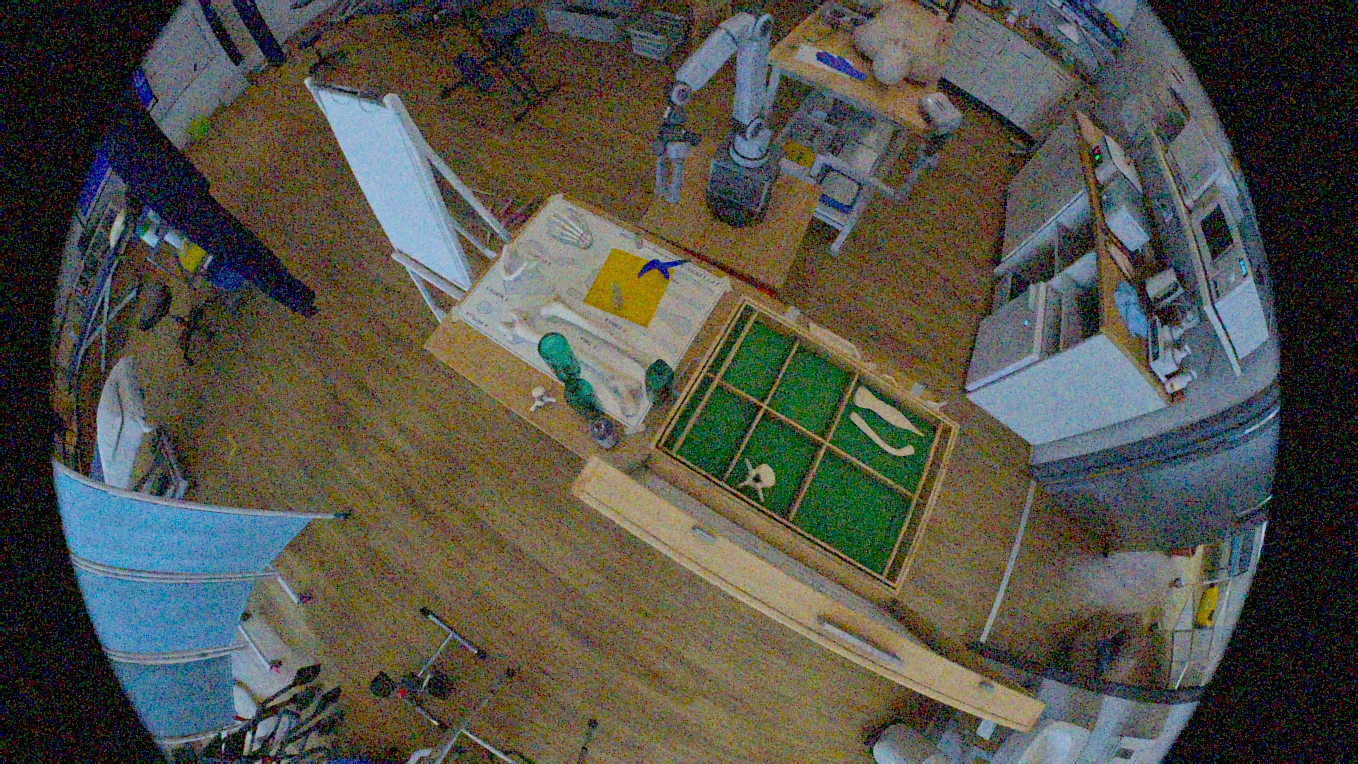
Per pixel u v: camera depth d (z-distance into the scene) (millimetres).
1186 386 828
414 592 1521
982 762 814
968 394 1809
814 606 302
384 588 1517
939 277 2047
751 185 1111
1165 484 956
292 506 1600
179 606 814
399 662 1419
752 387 816
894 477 763
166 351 1849
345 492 1638
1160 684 1142
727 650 1489
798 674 1456
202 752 444
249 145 2524
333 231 2105
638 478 556
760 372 826
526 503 1655
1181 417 828
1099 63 1335
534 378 986
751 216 1226
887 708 1394
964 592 1543
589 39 2707
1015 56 2001
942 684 278
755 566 311
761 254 1235
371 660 1410
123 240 1604
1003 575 1558
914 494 715
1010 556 1585
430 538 1595
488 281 1069
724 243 1245
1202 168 484
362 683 1370
